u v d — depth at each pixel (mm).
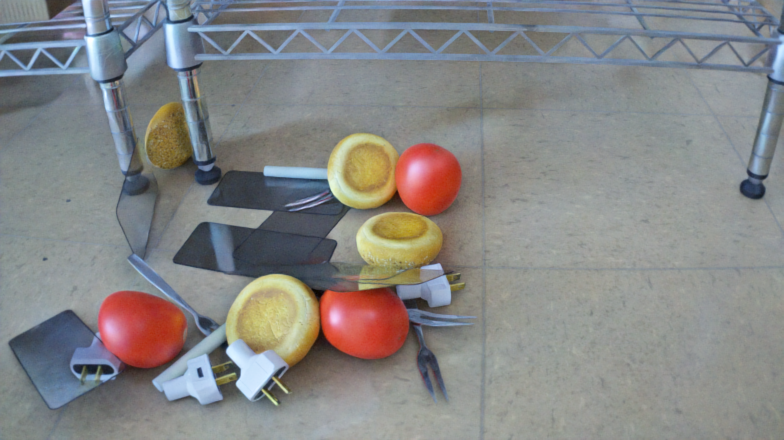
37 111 897
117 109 648
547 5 1180
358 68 960
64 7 705
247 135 803
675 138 756
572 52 987
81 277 582
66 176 738
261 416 448
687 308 516
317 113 844
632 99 847
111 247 621
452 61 969
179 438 430
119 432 431
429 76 927
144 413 448
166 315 473
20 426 429
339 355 499
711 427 409
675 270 558
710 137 755
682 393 440
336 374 482
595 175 697
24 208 682
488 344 501
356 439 430
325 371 485
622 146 746
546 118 810
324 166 735
